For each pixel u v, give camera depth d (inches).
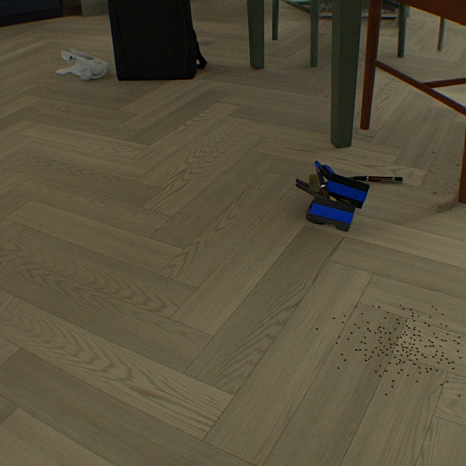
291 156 55.26
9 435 28.43
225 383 31.33
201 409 29.81
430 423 28.01
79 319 36.39
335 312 35.92
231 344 33.96
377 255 40.86
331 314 35.78
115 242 43.90
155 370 32.38
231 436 28.21
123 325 35.77
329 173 46.89
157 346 34.06
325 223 44.82
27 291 39.07
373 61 55.42
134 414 29.65
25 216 47.97
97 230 45.49
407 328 34.24
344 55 50.65
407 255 40.66
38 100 74.08
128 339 34.66
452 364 31.40
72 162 56.64
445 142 56.87
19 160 57.91
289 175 51.93
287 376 31.55
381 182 50.10
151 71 76.79
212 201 48.55
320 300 36.99
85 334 35.16
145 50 74.90
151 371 32.32
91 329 35.54
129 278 39.93
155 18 72.16
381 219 44.93
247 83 74.69
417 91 70.19
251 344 33.88
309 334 34.35
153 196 49.78
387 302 36.43
